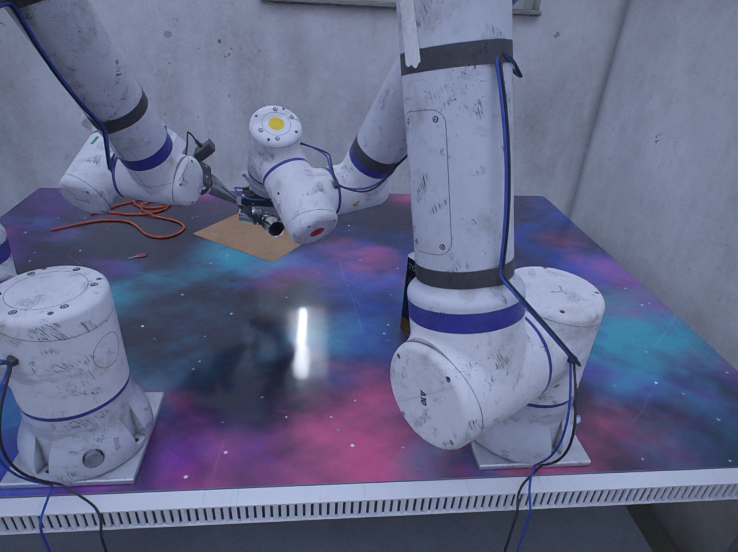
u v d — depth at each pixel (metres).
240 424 0.900
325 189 0.969
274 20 1.780
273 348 1.091
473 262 0.613
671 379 1.067
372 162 0.947
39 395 0.704
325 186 0.970
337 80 1.898
